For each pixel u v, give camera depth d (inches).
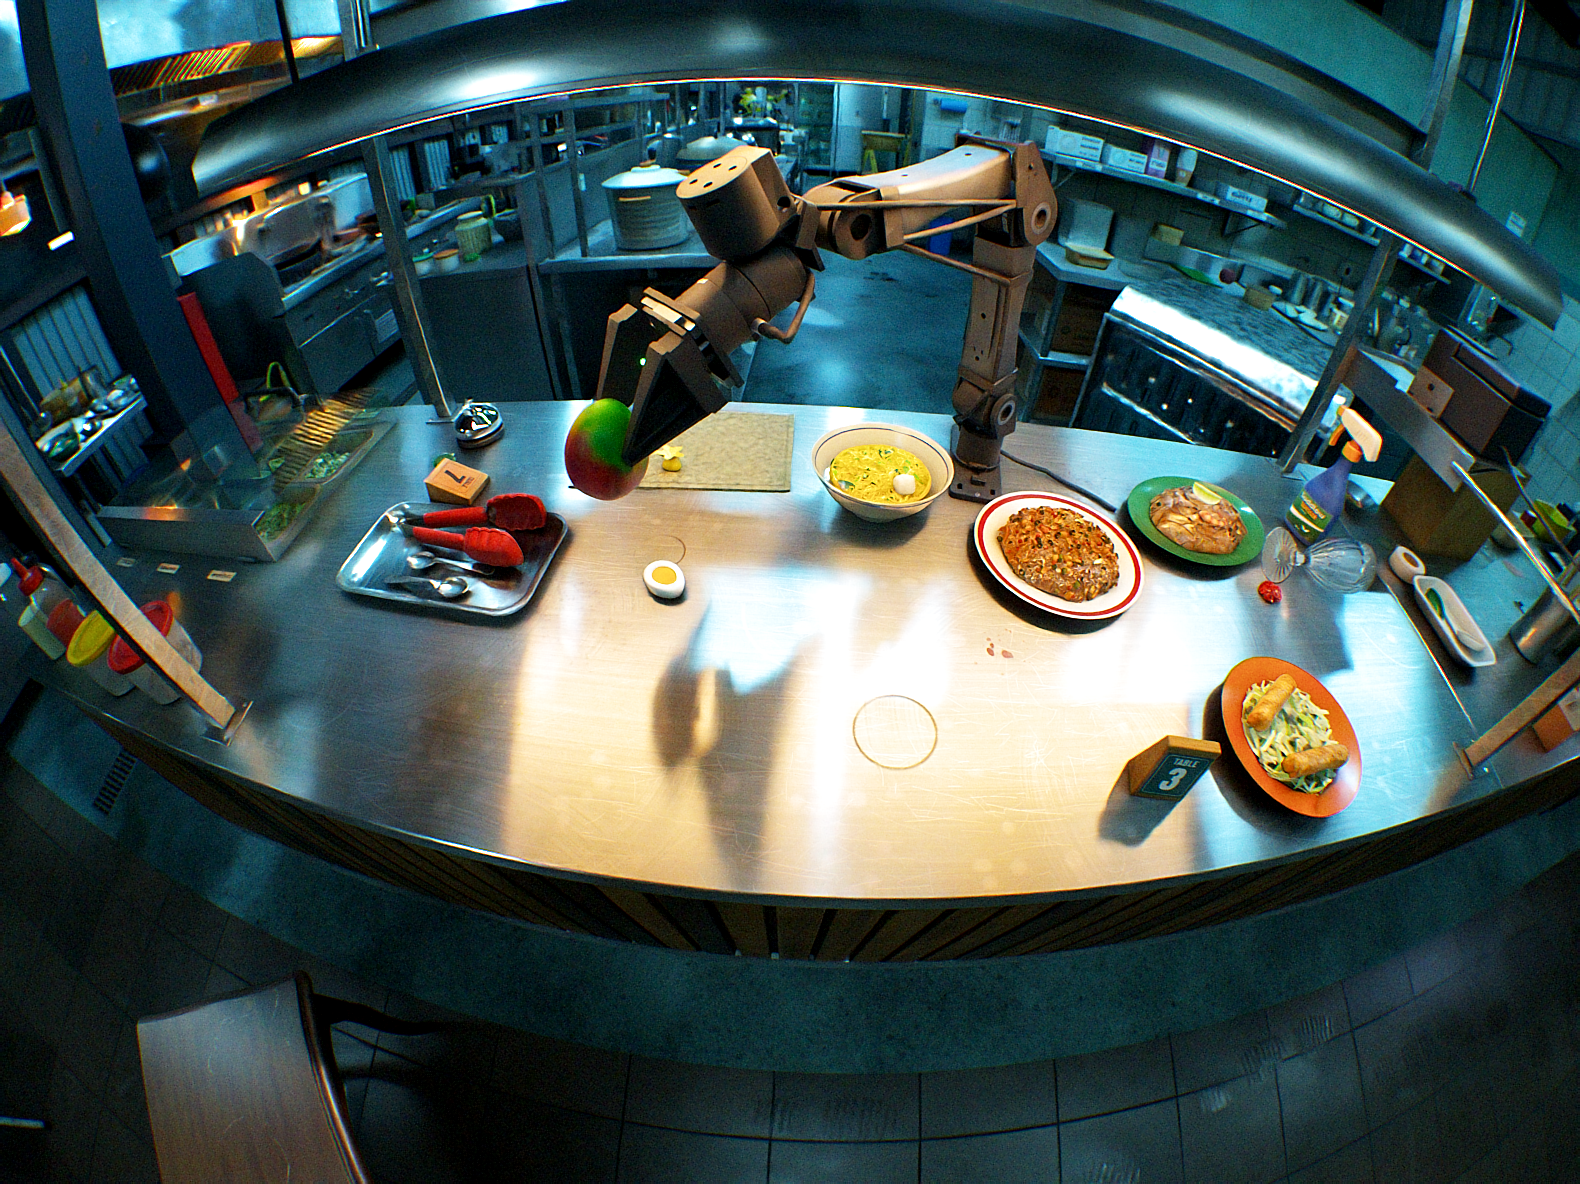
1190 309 54.08
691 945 31.48
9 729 38.65
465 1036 34.27
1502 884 35.84
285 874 40.81
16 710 40.75
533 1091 32.00
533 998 37.85
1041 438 35.78
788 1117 32.64
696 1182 28.19
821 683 22.14
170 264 29.45
